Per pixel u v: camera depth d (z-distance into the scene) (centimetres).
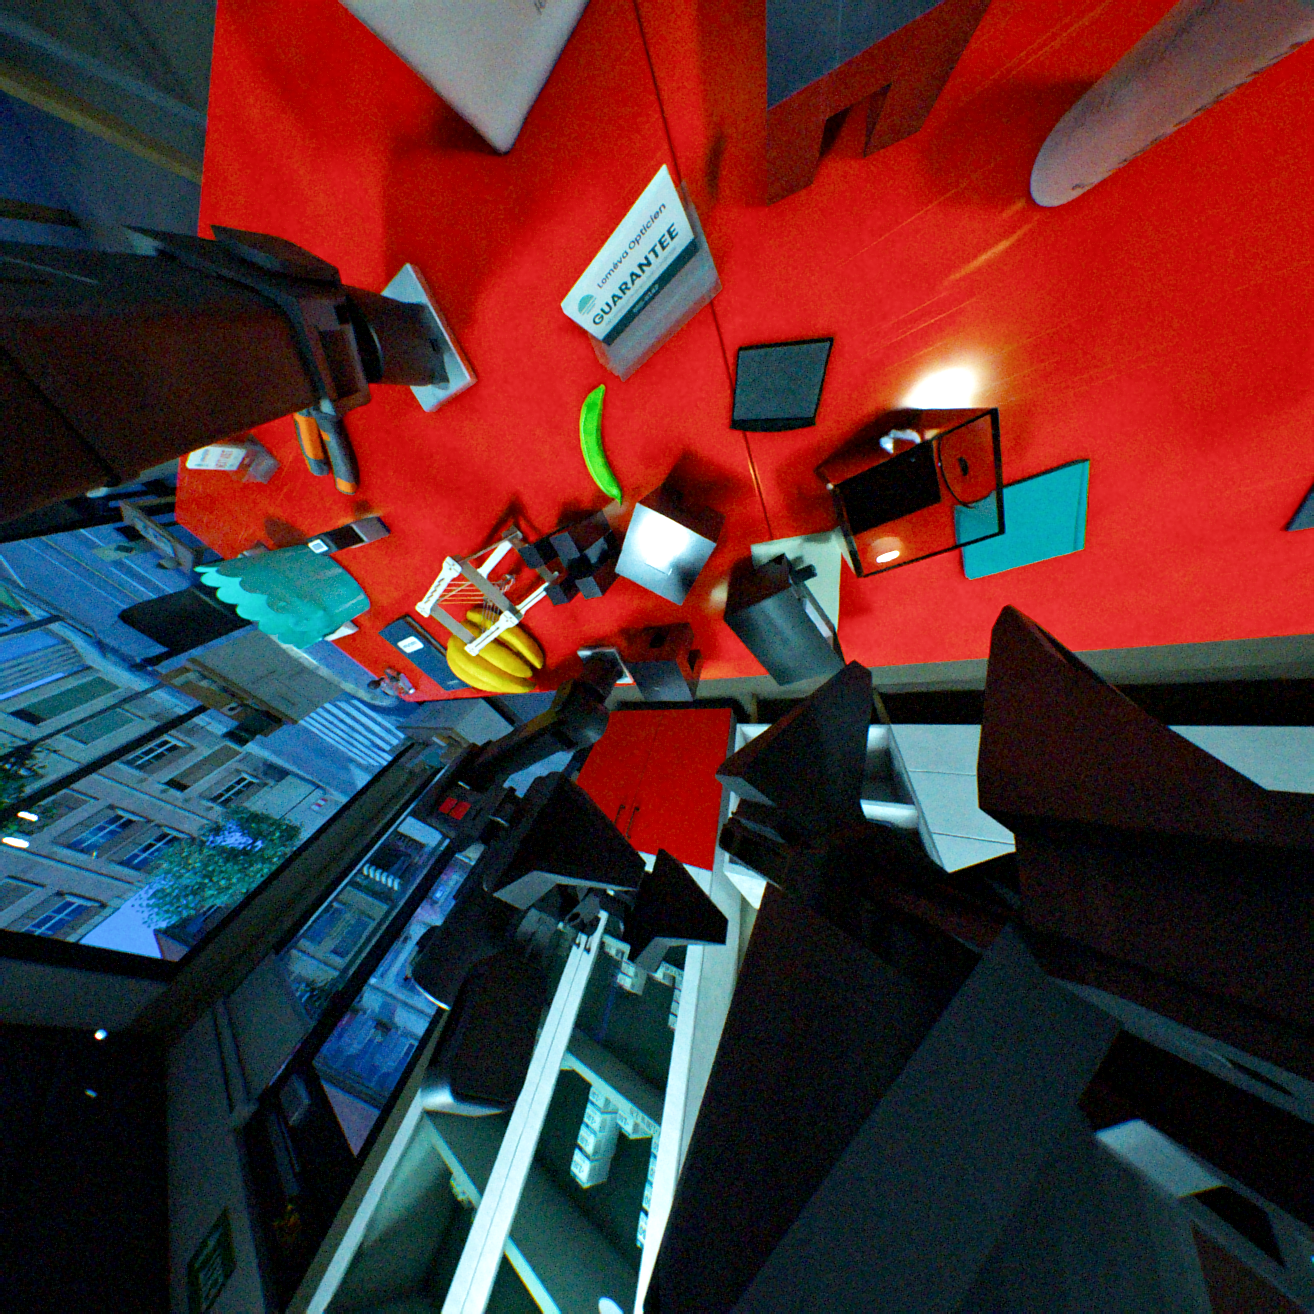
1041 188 14.0
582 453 29.3
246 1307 99.4
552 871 14.3
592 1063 92.6
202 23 78.8
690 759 153.6
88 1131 138.5
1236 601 21.3
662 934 17.7
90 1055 167.4
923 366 19.1
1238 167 12.9
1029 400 18.6
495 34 14.4
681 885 19.0
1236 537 19.4
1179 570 21.3
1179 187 13.5
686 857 117.7
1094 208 14.3
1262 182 12.9
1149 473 18.9
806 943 5.2
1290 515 18.2
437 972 18.0
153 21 81.4
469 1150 89.1
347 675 120.7
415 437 34.1
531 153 18.6
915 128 14.2
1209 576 21.0
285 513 51.9
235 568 47.3
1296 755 74.2
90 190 114.3
